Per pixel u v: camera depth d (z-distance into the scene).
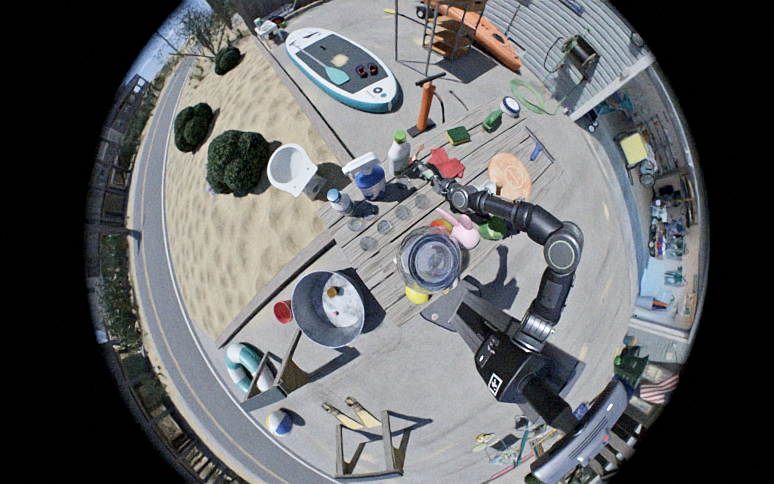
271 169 1.119
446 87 1.529
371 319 1.447
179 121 0.909
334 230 0.671
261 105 1.535
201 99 1.591
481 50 1.571
